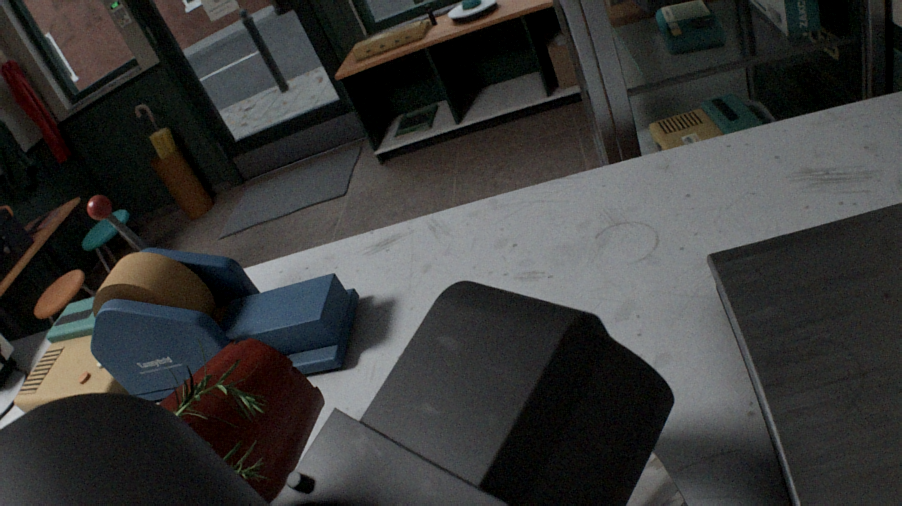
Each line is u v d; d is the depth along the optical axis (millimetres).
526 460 110
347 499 112
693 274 483
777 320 358
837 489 258
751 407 367
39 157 3317
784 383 322
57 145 3400
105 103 3410
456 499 100
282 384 387
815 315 347
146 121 3488
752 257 409
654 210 567
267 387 380
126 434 83
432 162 2913
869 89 608
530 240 608
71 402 90
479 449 105
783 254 398
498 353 116
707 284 468
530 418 108
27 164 3033
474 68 3122
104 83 3401
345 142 3513
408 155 3084
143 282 555
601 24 606
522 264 584
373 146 3049
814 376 315
